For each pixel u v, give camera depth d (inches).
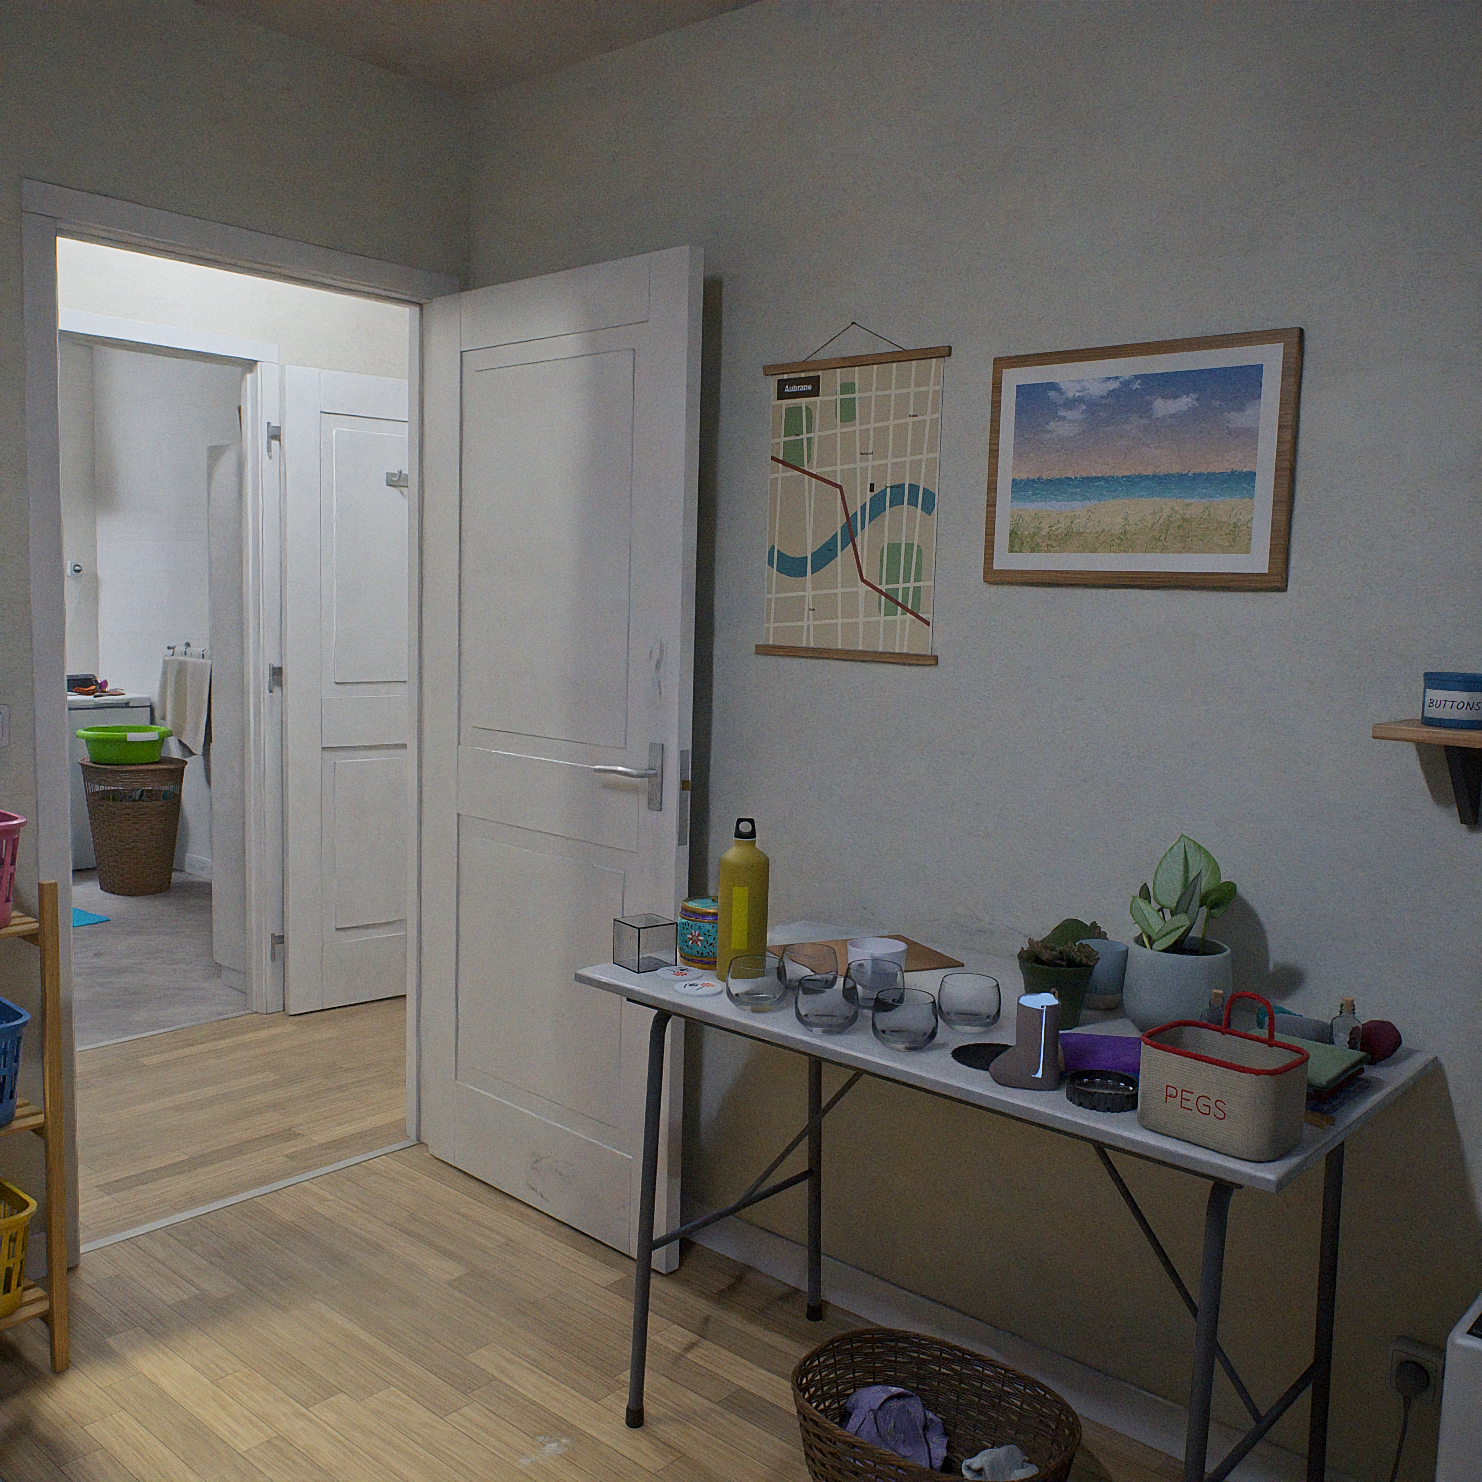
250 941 176.76
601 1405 94.29
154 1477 85.37
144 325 156.99
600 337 111.06
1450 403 76.17
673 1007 84.12
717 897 93.98
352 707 176.96
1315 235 80.30
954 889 99.34
